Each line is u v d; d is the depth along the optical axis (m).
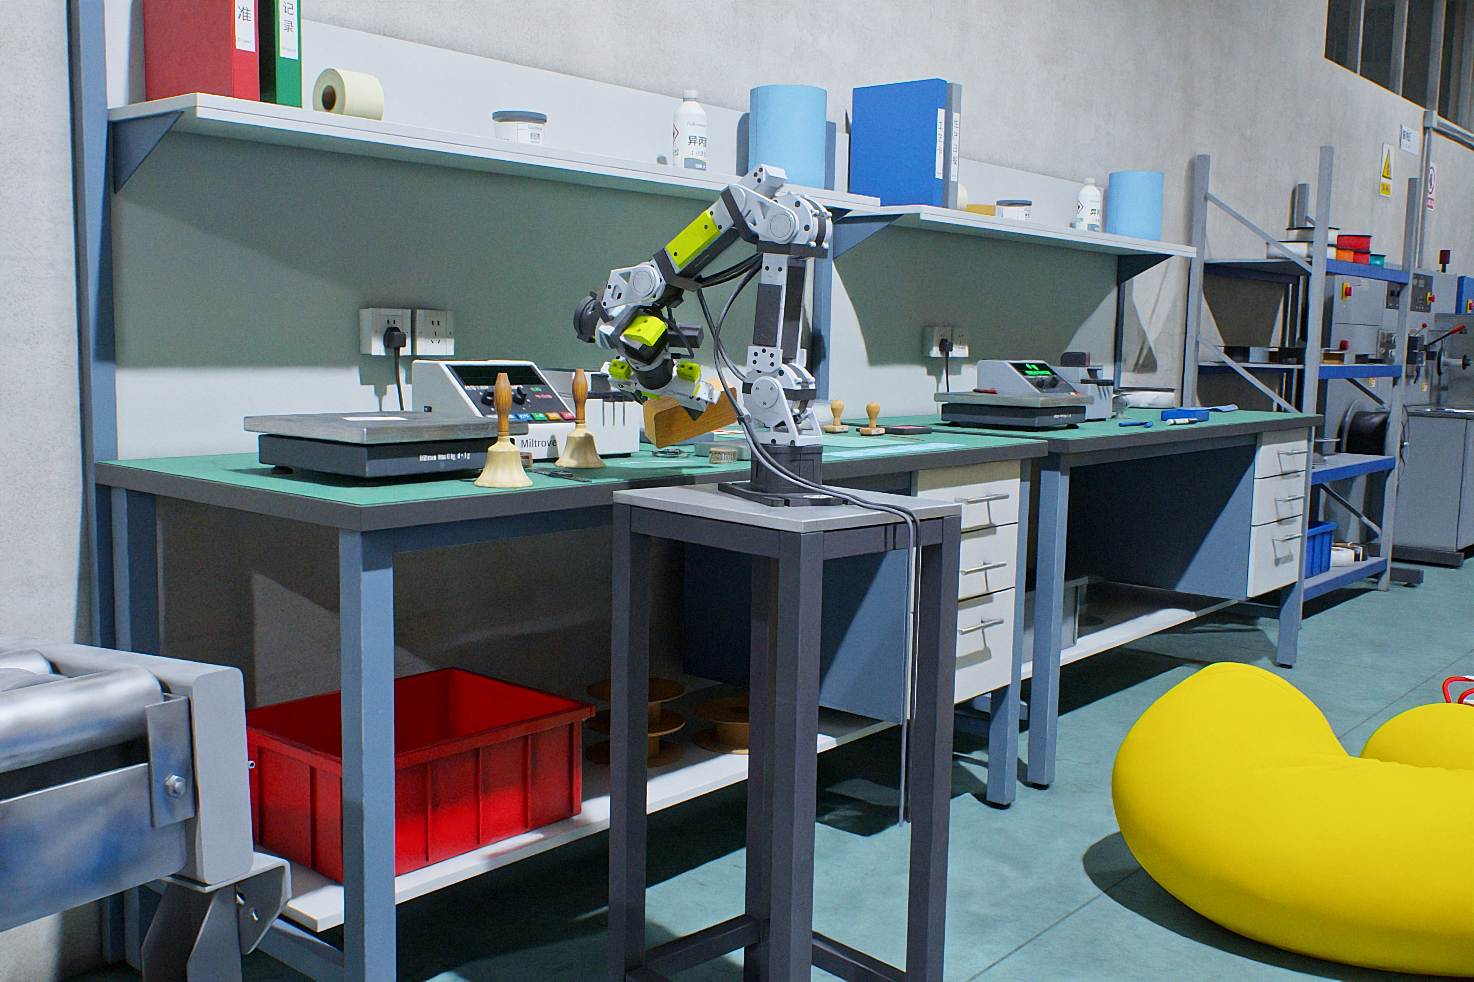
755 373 1.918
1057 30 4.480
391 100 2.557
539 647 2.995
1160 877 2.564
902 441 2.959
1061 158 4.577
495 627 2.895
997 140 4.257
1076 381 3.844
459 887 2.666
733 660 3.099
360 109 2.319
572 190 2.917
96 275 2.164
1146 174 4.602
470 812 2.252
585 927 2.500
